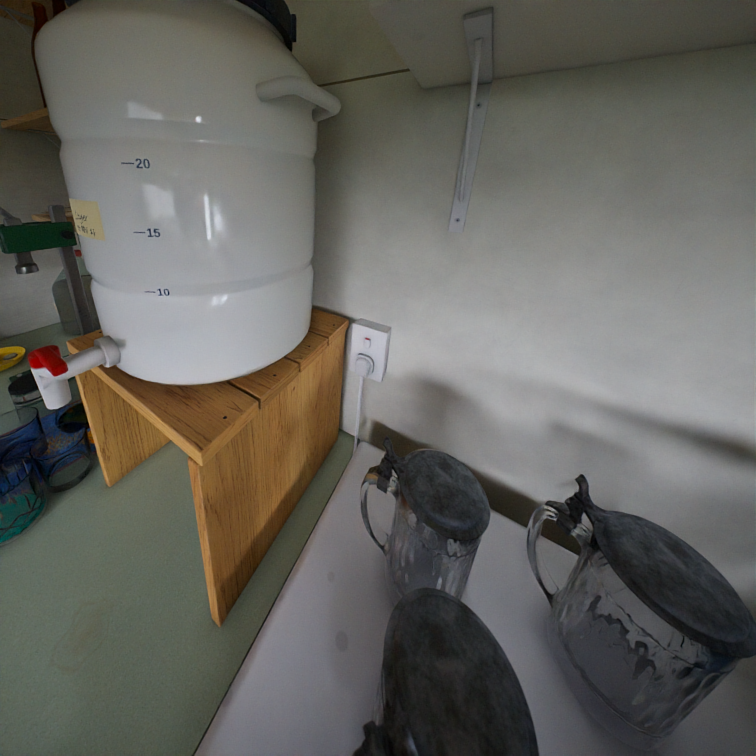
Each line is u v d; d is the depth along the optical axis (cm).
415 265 47.5
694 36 24.8
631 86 30.1
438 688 16.5
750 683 27.7
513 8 21.9
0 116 88.6
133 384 35.1
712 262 30.0
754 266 28.6
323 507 50.1
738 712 26.1
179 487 52.6
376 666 27.9
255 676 27.1
